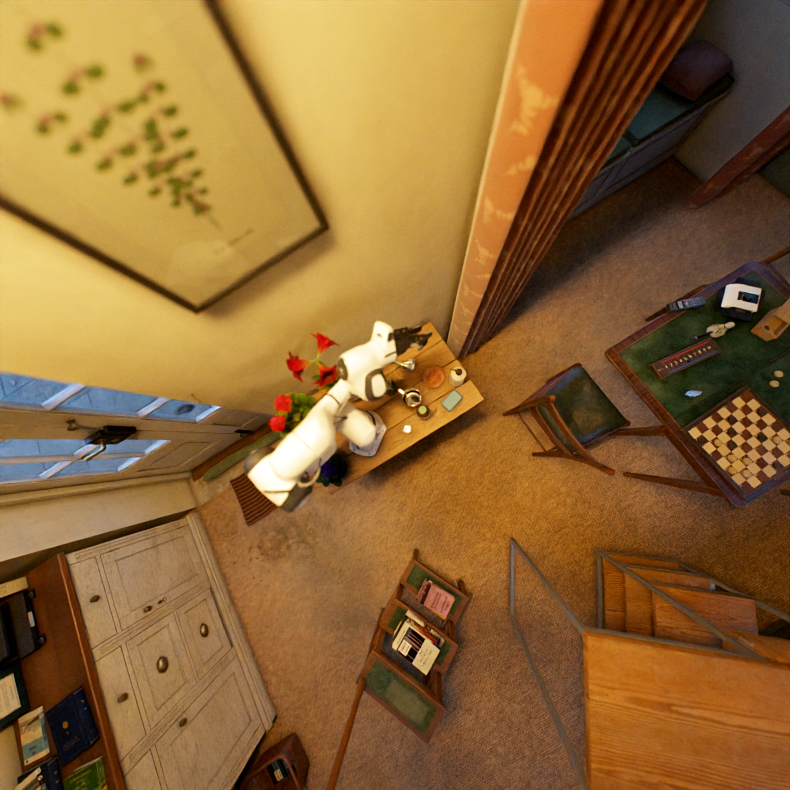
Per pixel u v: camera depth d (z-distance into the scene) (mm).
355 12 382
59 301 490
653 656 909
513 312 2175
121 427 1331
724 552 1731
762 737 841
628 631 1520
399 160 603
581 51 414
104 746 1206
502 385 2089
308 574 2039
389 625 1551
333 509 2096
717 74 1653
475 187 799
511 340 2139
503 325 2168
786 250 1491
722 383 1254
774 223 2031
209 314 685
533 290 2185
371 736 1811
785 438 1176
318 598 2001
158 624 1617
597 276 2137
